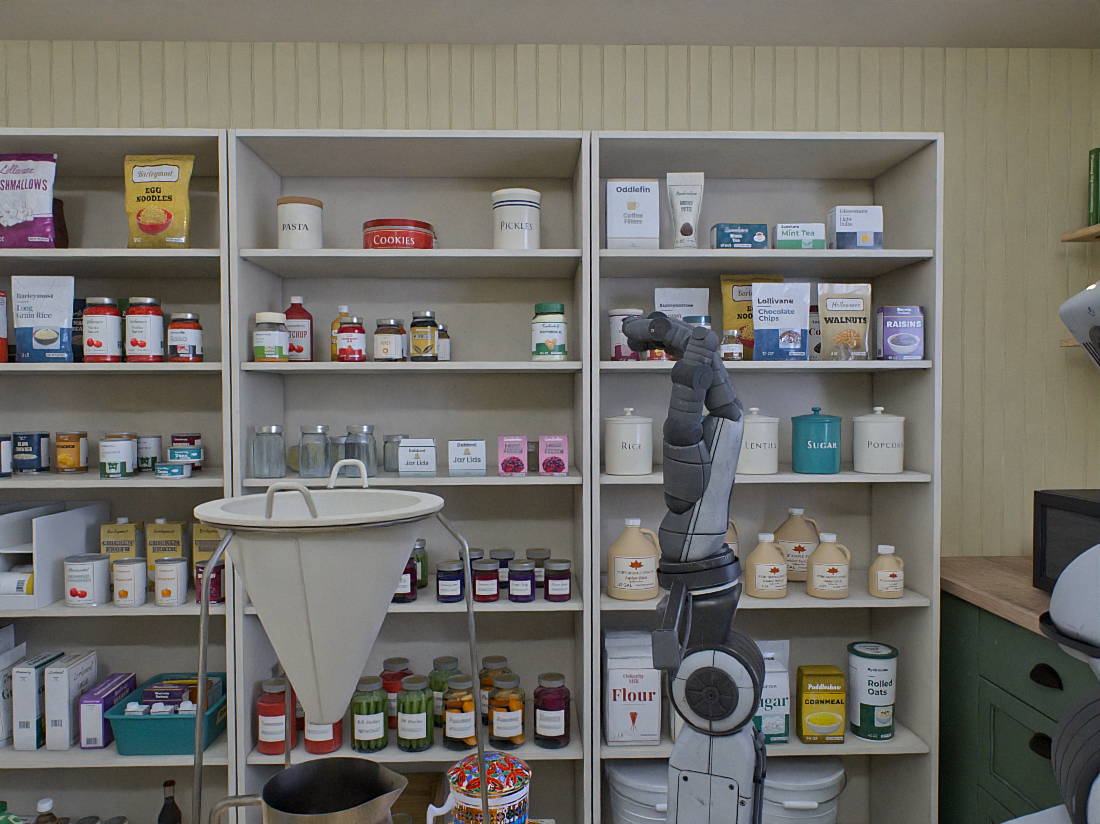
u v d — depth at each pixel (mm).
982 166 2472
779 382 2447
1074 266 2489
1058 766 567
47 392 2387
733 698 613
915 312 2102
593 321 2050
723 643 628
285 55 2405
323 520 629
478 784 827
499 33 2352
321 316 2403
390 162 2244
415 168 2304
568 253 2056
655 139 2053
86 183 2374
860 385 2454
